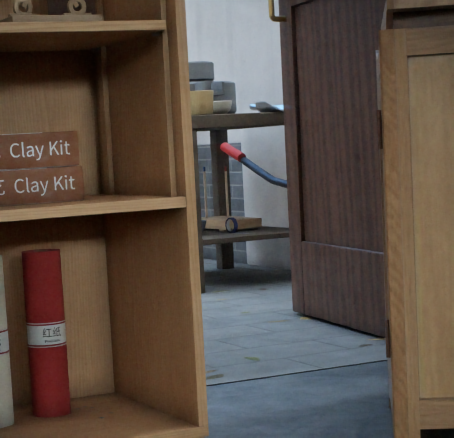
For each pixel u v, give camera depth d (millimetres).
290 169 3951
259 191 5596
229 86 5159
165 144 2138
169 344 2231
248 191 5691
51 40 2153
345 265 3610
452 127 2051
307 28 3756
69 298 2448
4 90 2362
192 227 2116
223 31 5772
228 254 5606
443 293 2085
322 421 2501
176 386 2221
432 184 2067
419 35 2034
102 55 2364
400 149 2060
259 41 5462
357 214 3531
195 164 4691
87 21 2024
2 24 1968
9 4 2353
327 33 3620
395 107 2053
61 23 2006
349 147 3543
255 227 5131
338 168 3628
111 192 2394
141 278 2318
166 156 2139
